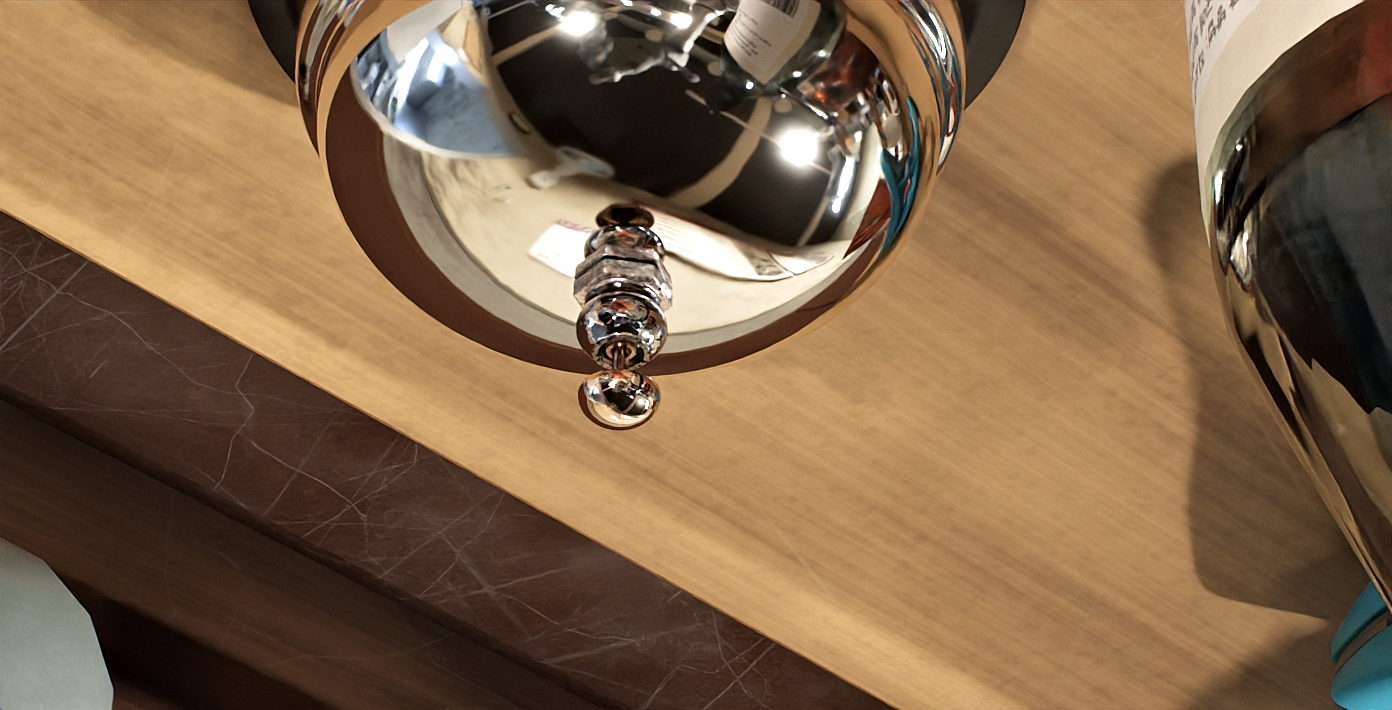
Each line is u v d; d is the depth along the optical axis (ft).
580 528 1.616
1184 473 1.578
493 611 3.292
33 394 3.042
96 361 3.005
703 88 1.187
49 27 1.362
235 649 3.171
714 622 3.301
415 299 1.278
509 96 1.190
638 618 3.298
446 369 1.526
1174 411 1.542
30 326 2.969
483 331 1.272
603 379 1.196
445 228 1.226
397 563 3.233
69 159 1.422
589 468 1.580
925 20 1.242
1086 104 1.389
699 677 3.374
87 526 3.110
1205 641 1.682
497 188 1.207
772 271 1.235
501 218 1.214
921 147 1.244
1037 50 1.365
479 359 1.520
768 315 1.257
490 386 1.535
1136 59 1.369
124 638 3.085
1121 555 1.627
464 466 1.581
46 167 1.426
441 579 3.252
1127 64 1.371
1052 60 1.370
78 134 1.410
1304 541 1.617
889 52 1.219
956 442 1.562
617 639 3.325
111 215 1.449
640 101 1.186
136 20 1.359
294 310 1.495
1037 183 1.426
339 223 1.451
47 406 3.057
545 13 1.183
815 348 1.511
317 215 1.447
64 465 3.122
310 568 3.280
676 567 1.640
